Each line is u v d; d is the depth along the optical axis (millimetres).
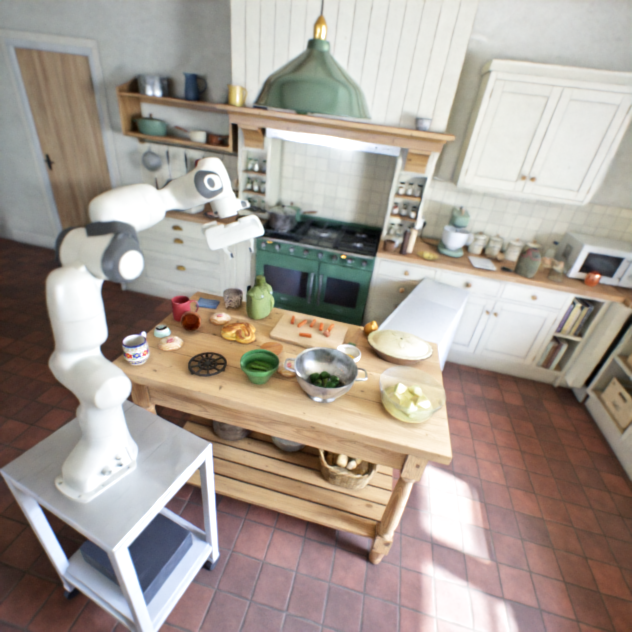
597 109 2270
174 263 3298
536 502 2076
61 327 814
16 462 1067
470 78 2593
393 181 2778
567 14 2318
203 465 1222
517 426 2589
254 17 2355
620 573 1785
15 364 2572
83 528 933
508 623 1554
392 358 1544
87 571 1366
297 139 2679
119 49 3044
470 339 2990
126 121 3110
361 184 3117
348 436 1234
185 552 1443
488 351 2998
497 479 2182
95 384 866
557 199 2556
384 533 1550
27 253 4109
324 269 2934
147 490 1038
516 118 2389
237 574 1602
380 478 1844
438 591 1630
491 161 2542
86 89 3277
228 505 1865
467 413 2648
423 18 2161
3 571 1518
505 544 1847
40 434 2105
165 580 1360
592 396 2742
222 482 1731
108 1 2888
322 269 2938
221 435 1933
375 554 1638
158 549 1367
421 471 1292
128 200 850
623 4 2239
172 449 1164
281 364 1455
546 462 2335
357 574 1654
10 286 3462
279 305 3211
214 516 1418
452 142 2814
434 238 3198
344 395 1367
